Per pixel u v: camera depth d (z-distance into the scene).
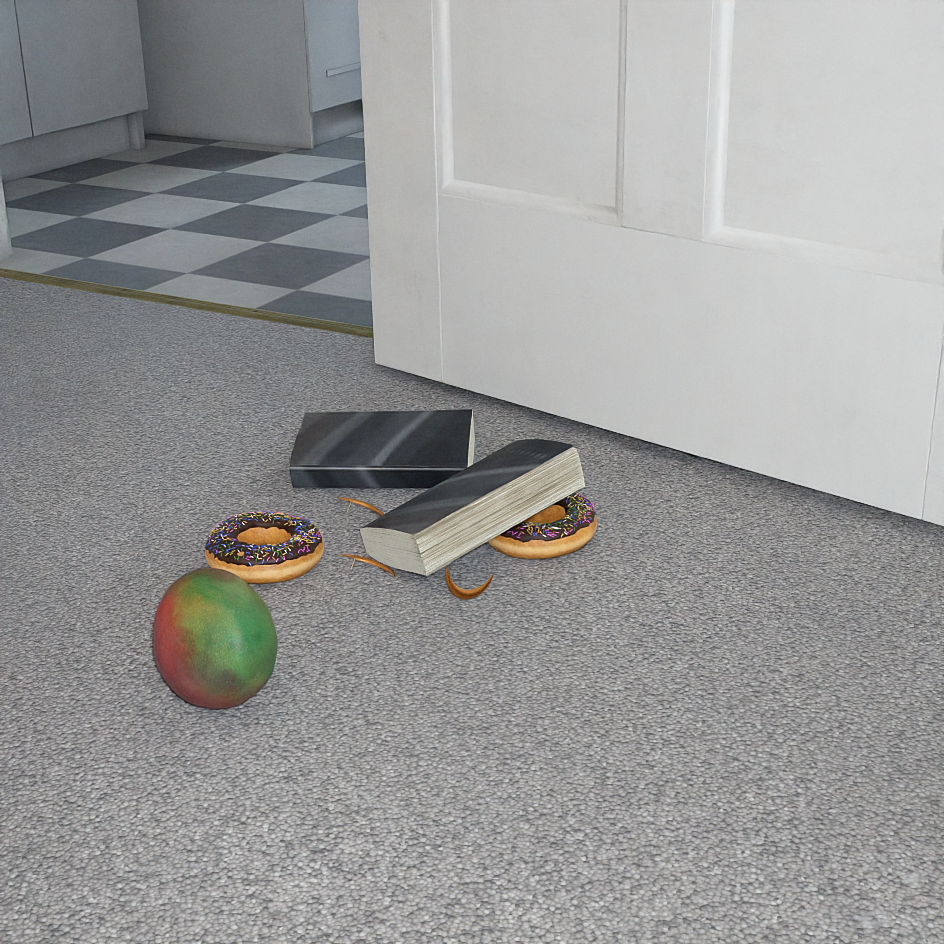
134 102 3.002
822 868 0.920
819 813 0.971
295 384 1.745
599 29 1.417
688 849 0.939
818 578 1.274
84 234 2.423
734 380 1.428
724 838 0.949
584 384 1.556
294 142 3.057
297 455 1.458
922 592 1.247
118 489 1.473
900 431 1.327
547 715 1.084
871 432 1.347
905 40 1.221
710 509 1.406
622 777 1.011
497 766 1.026
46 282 2.158
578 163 1.483
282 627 1.211
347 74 3.092
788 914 0.881
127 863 0.936
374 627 1.208
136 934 0.875
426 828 0.963
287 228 2.437
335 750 1.047
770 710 1.085
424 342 1.696
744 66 1.327
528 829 0.960
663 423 1.503
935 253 1.263
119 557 1.334
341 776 1.018
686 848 0.940
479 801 0.989
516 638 1.188
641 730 1.064
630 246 1.460
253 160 2.952
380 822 0.970
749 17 1.308
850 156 1.286
